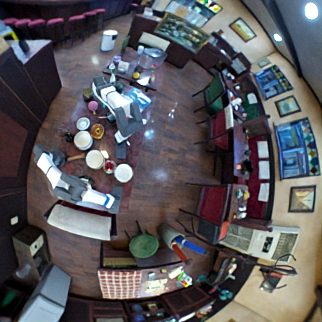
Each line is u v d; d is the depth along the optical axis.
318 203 0.495
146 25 1.021
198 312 0.602
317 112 0.582
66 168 0.544
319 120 0.572
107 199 0.491
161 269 0.792
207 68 2.619
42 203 0.731
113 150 0.716
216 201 1.117
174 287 0.806
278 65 1.221
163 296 1.071
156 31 1.183
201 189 1.467
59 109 0.956
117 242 1.125
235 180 1.843
